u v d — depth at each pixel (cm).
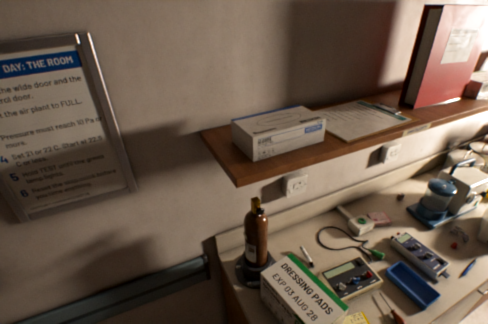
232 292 100.8
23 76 53.7
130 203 81.2
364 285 88.7
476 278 93.5
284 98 86.2
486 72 105.1
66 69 56.6
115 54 59.8
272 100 84.6
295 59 80.6
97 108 63.3
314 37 79.5
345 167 118.8
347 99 98.4
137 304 102.5
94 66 58.2
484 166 144.3
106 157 70.3
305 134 66.3
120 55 60.4
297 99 88.6
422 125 78.3
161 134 74.5
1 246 70.1
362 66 93.4
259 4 67.8
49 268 80.1
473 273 95.3
